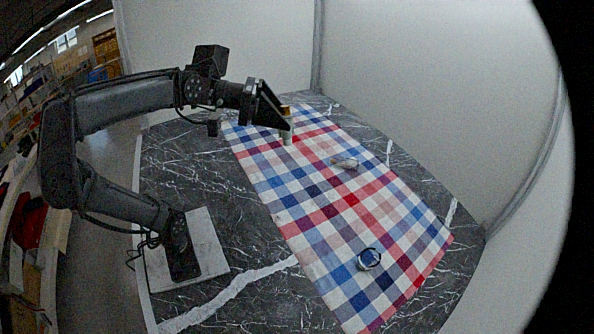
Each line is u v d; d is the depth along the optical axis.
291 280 0.406
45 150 0.119
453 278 0.308
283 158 0.725
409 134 0.703
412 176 0.632
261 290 0.389
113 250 1.261
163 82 0.263
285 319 0.334
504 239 0.214
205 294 0.378
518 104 0.186
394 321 0.282
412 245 0.428
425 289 0.319
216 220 0.536
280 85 1.131
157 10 0.619
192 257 0.428
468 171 0.454
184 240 0.427
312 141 0.799
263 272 0.424
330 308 0.343
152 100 0.259
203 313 0.341
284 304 0.362
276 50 0.983
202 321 0.326
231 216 0.546
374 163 0.693
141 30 0.642
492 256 0.234
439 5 0.331
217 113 0.420
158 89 0.261
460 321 0.162
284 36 0.947
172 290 0.376
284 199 0.587
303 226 0.516
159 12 0.629
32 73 1.730
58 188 0.141
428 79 0.532
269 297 0.376
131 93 0.223
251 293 0.384
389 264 0.401
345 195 0.588
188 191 0.615
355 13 0.709
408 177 0.629
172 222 0.361
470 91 0.375
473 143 0.415
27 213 0.903
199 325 0.318
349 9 0.727
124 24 0.575
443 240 0.412
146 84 0.242
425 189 0.577
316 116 0.955
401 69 0.633
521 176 0.209
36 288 0.499
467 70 0.356
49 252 0.818
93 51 4.900
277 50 0.986
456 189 0.517
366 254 0.435
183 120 0.961
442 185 0.581
